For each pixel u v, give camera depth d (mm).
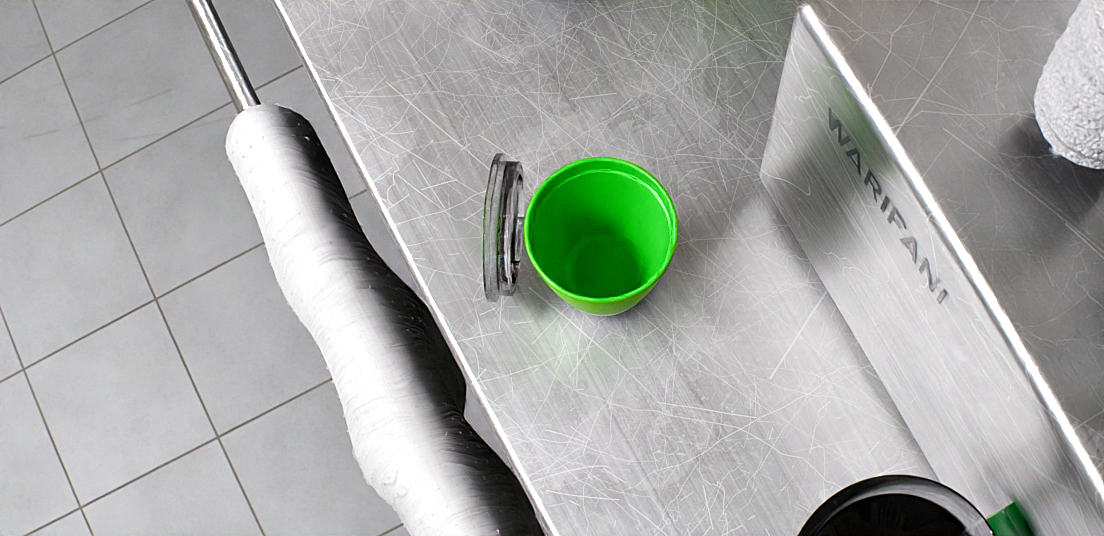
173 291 1837
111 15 1966
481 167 897
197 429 1780
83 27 1963
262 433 1775
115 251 1858
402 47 925
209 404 1789
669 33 919
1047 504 650
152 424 1785
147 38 1951
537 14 927
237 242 1853
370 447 932
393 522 1734
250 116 978
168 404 1792
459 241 884
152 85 1928
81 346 1821
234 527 1741
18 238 1872
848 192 721
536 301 870
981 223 625
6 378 1813
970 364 667
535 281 874
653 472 835
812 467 831
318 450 1765
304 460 1762
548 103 908
